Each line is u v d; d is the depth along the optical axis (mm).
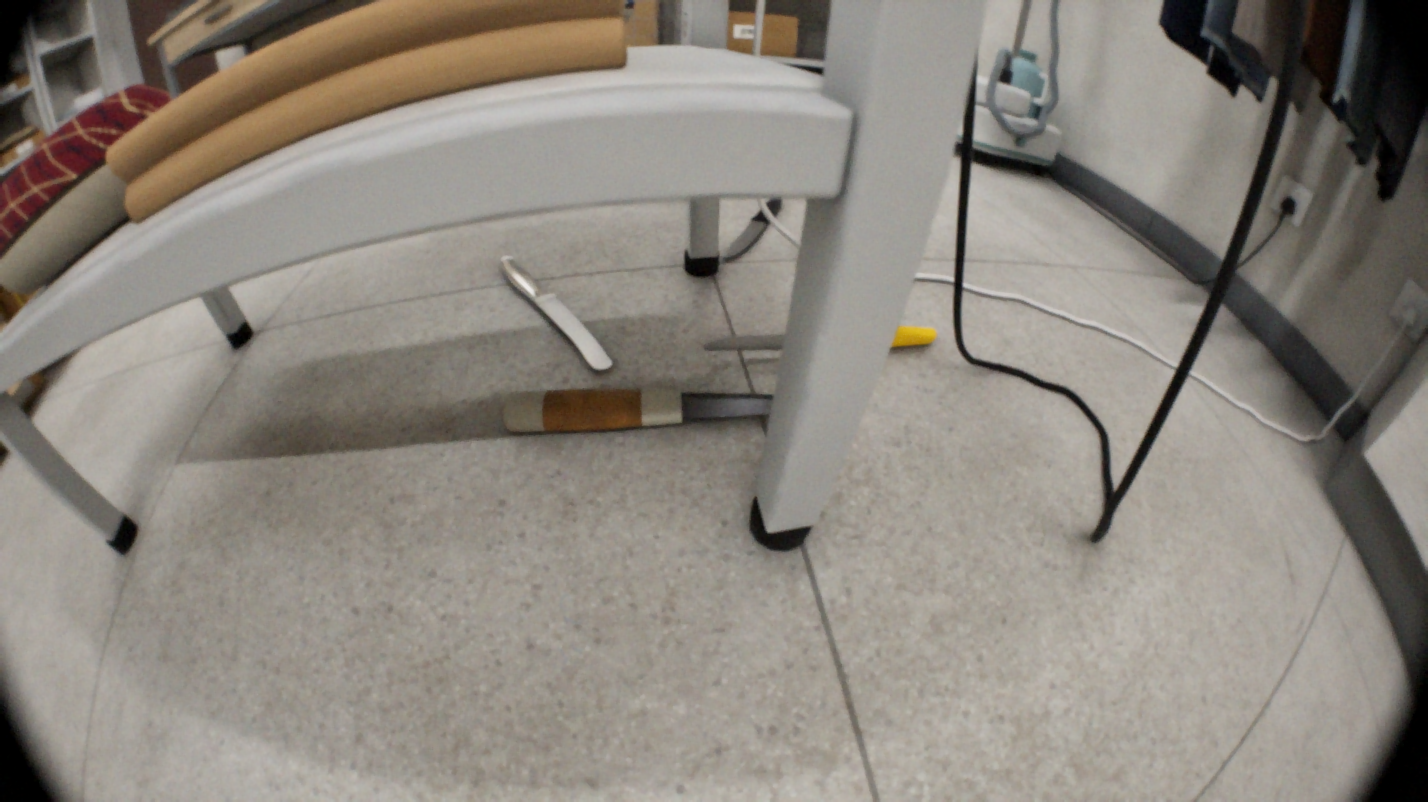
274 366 345
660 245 502
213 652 147
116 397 290
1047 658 186
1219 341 454
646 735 172
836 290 123
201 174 89
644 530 253
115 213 95
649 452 294
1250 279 493
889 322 135
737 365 357
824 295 127
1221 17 207
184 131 75
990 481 279
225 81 73
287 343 372
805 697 187
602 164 89
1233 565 199
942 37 73
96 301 58
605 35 118
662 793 152
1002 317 430
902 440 306
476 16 101
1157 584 205
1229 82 334
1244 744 98
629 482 277
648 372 349
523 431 294
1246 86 293
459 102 94
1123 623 191
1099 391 350
